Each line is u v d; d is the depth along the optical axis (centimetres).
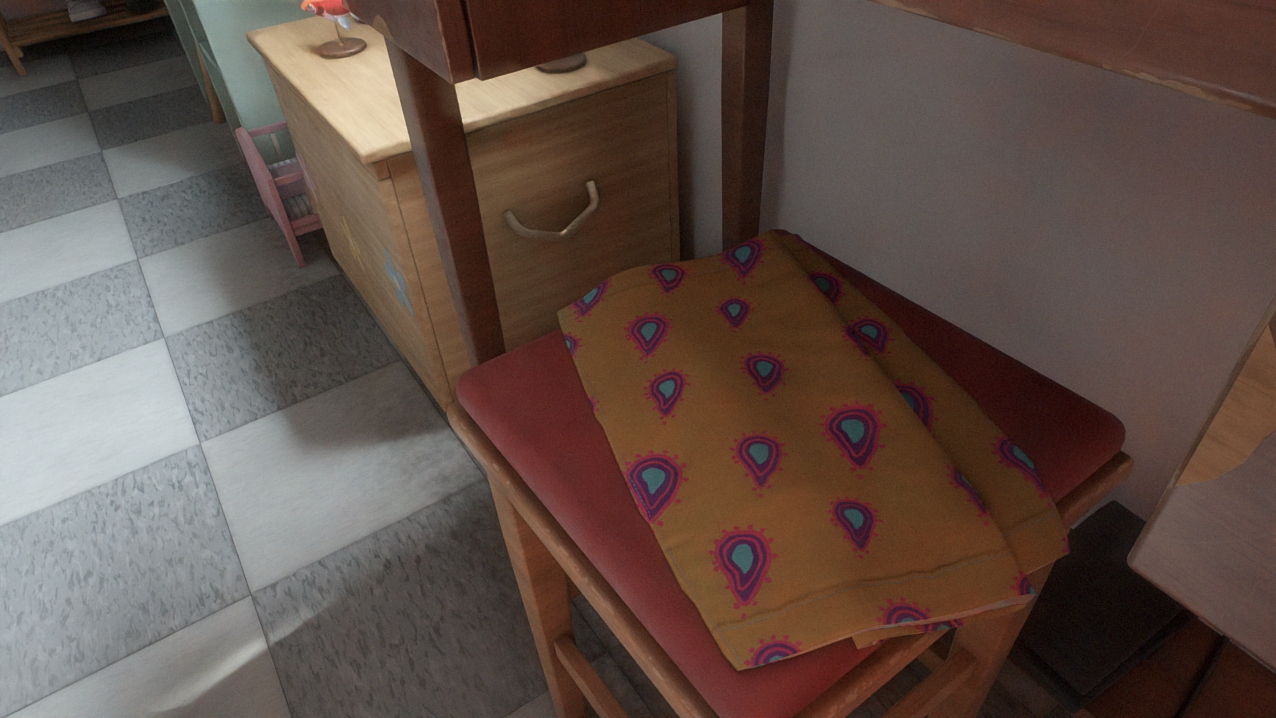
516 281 104.4
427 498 102.0
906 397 46.2
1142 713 58.7
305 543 97.7
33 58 248.0
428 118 68.0
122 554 98.1
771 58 90.3
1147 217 61.9
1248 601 18.3
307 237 154.1
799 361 48.3
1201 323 61.7
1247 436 16.8
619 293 54.7
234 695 83.2
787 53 87.8
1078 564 63.3
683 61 104.5
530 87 94.2
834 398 45.5
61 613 92.1
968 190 74.9
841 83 82.9
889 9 74.3
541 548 59.5
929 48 72.4
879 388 45.0
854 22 78.4
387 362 123.5
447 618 88.6
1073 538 64.7
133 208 167.6
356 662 85.2
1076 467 42.4
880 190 84.3
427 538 97.2
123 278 146.8
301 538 98.3
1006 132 69.2
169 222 162.0
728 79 87.1
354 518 100.3
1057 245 69.4
